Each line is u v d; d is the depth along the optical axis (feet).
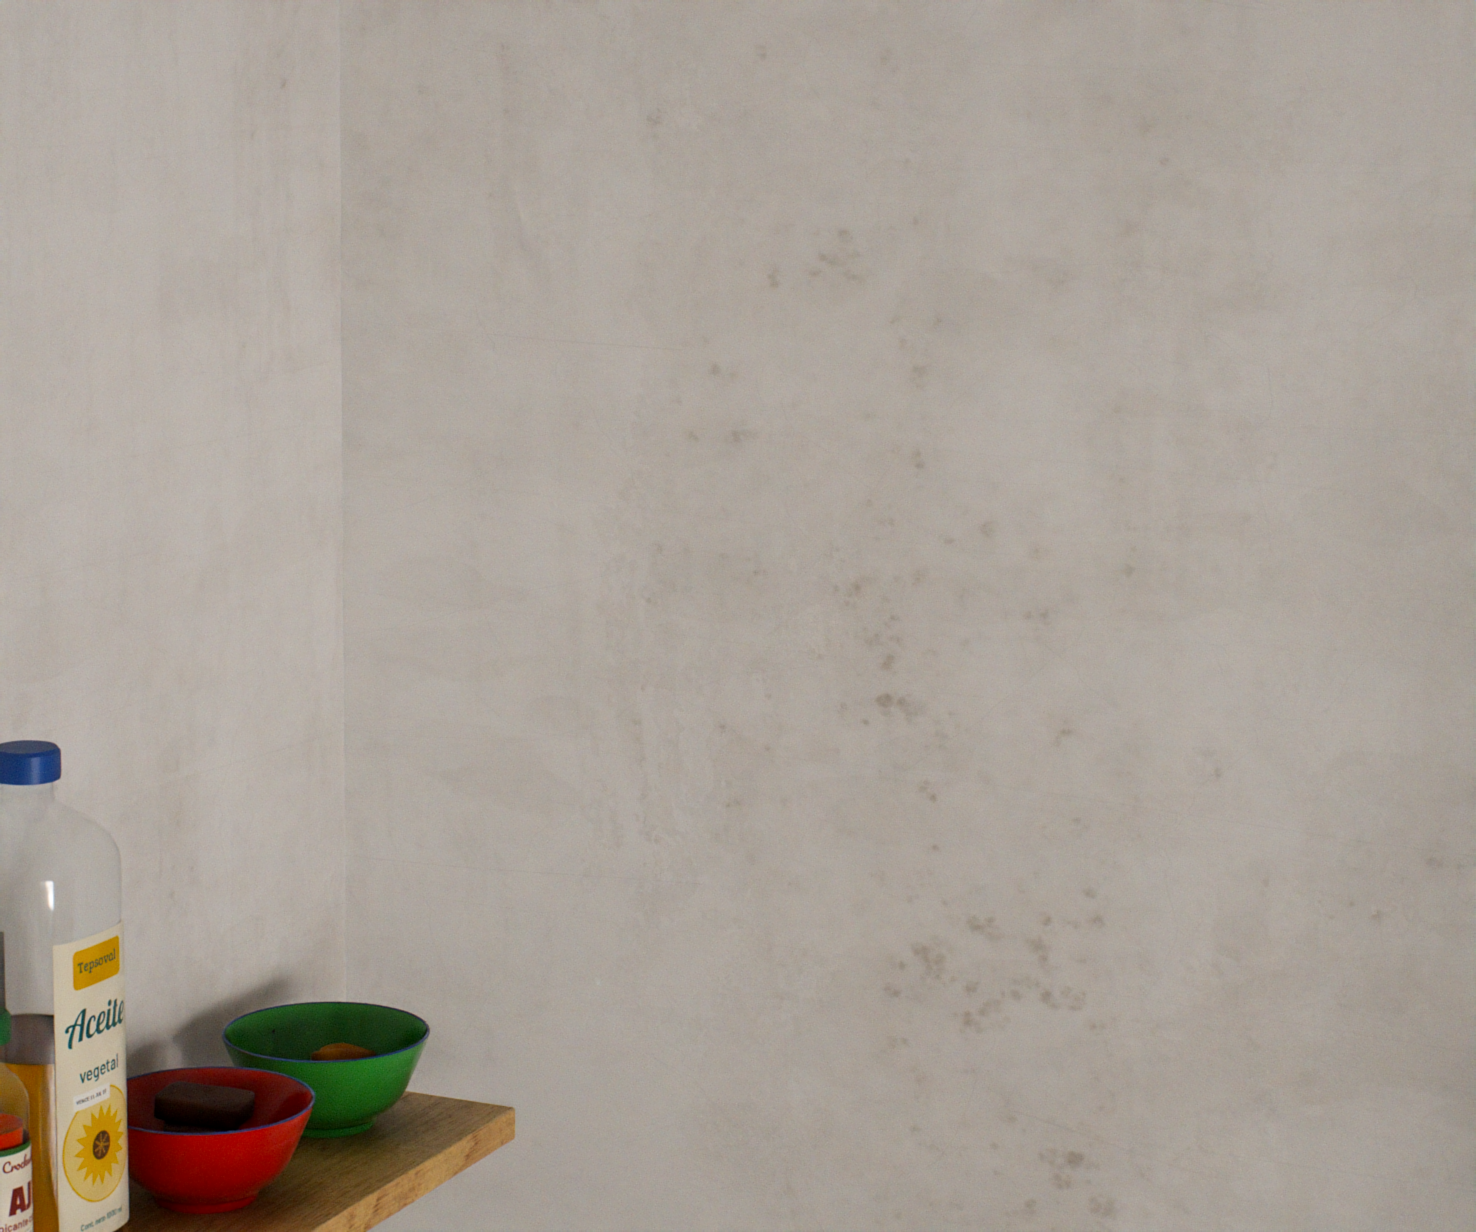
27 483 6.605
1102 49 6.841
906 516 7.143
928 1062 7.309
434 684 7.614
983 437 7.055
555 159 7.316
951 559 7.120
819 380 7.169
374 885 7.748
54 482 6.681
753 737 7.347
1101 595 7.012
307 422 7.476
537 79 7.304
